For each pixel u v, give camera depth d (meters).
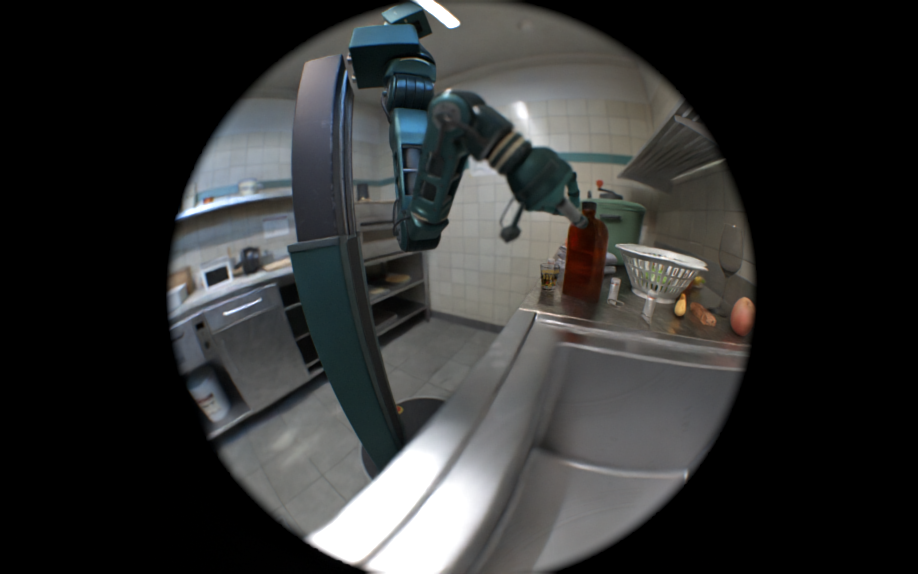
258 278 0.817
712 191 0.392
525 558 0.159
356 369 0.430
